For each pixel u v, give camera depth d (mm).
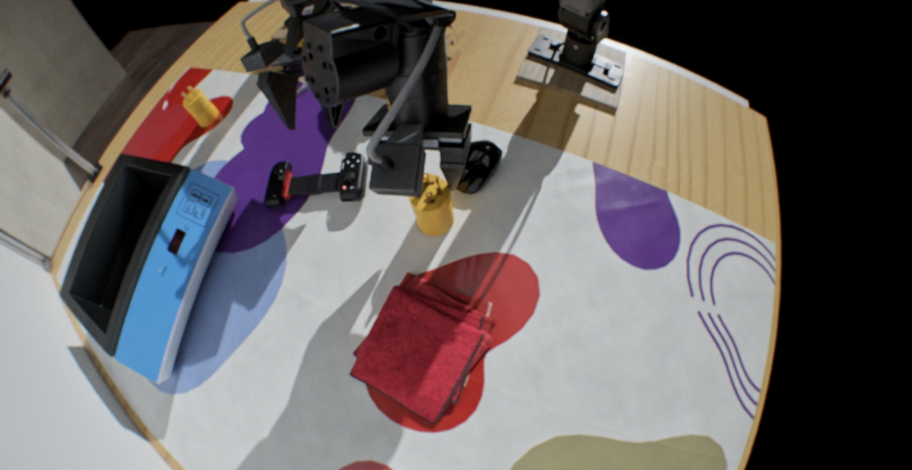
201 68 748
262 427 383
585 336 407
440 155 333
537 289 438
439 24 257
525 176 508
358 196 488
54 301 455
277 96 456
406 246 477
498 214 486
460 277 453
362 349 401
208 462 358
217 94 678
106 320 385
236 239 505
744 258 421
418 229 486
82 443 228
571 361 396
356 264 472
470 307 433
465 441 367
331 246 486
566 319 418
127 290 350
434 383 382
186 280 405
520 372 397
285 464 361
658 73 593
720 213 457
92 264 410
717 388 351
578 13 454
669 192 478
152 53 2663
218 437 375
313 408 393
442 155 333
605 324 410
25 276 394
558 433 360
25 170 954
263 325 444
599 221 469
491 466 351
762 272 407
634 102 560
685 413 346
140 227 495
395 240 482
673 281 422
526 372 396
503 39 652
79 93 2088
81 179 1957
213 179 454
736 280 409
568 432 359
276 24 784
